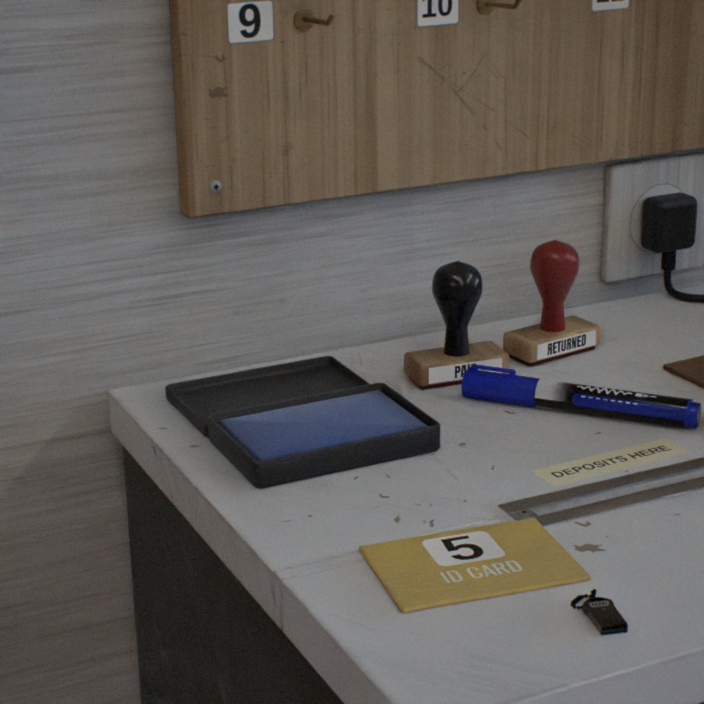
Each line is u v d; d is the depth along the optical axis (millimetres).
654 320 1052
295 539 759
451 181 1004
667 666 655
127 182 926
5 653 989
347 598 705
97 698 1029
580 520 774
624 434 873
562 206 1068
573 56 1014
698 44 1054
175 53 904
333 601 702
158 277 954
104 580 1003
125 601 1015
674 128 1067
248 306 987
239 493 808
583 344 989
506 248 1059
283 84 932
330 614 691
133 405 923
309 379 950
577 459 842
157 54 910
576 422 890
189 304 969
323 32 932
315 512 787
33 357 935
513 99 1004
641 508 786
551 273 962
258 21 912
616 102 1040
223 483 820
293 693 749
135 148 922
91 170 914
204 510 810
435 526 770
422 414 866
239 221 966
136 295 951
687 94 1063
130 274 945
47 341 935
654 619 684
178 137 924
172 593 913
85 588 999
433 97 979
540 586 709
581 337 986
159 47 909
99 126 908
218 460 848
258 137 935
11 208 900
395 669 648
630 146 1056
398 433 839
